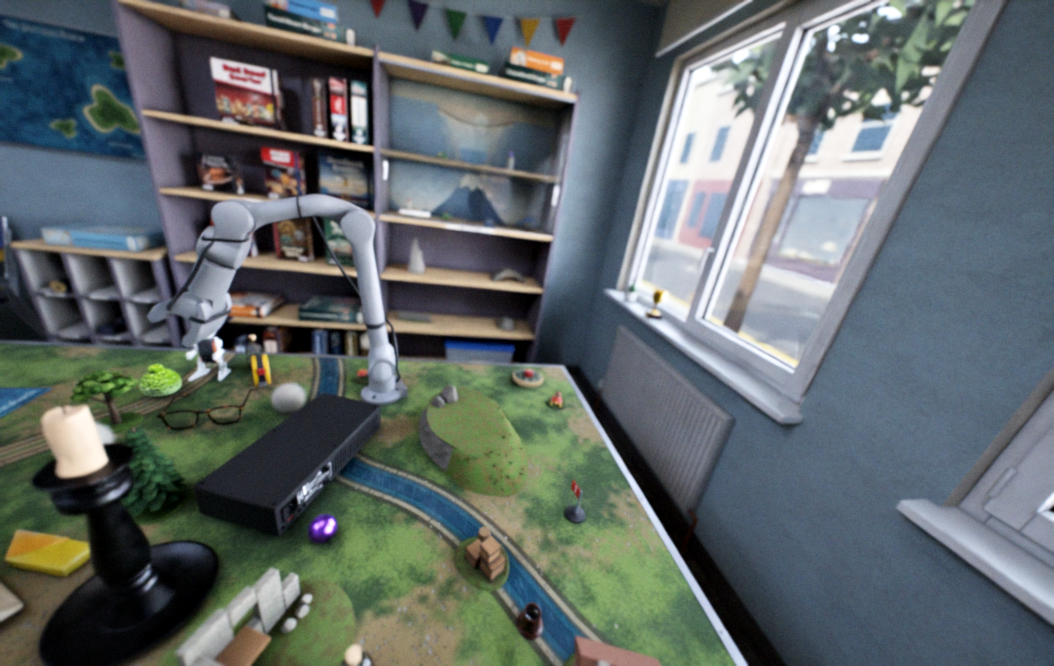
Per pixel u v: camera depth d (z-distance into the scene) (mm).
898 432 969
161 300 2057
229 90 1892
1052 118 751
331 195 2185
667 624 542
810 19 1318
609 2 2194
